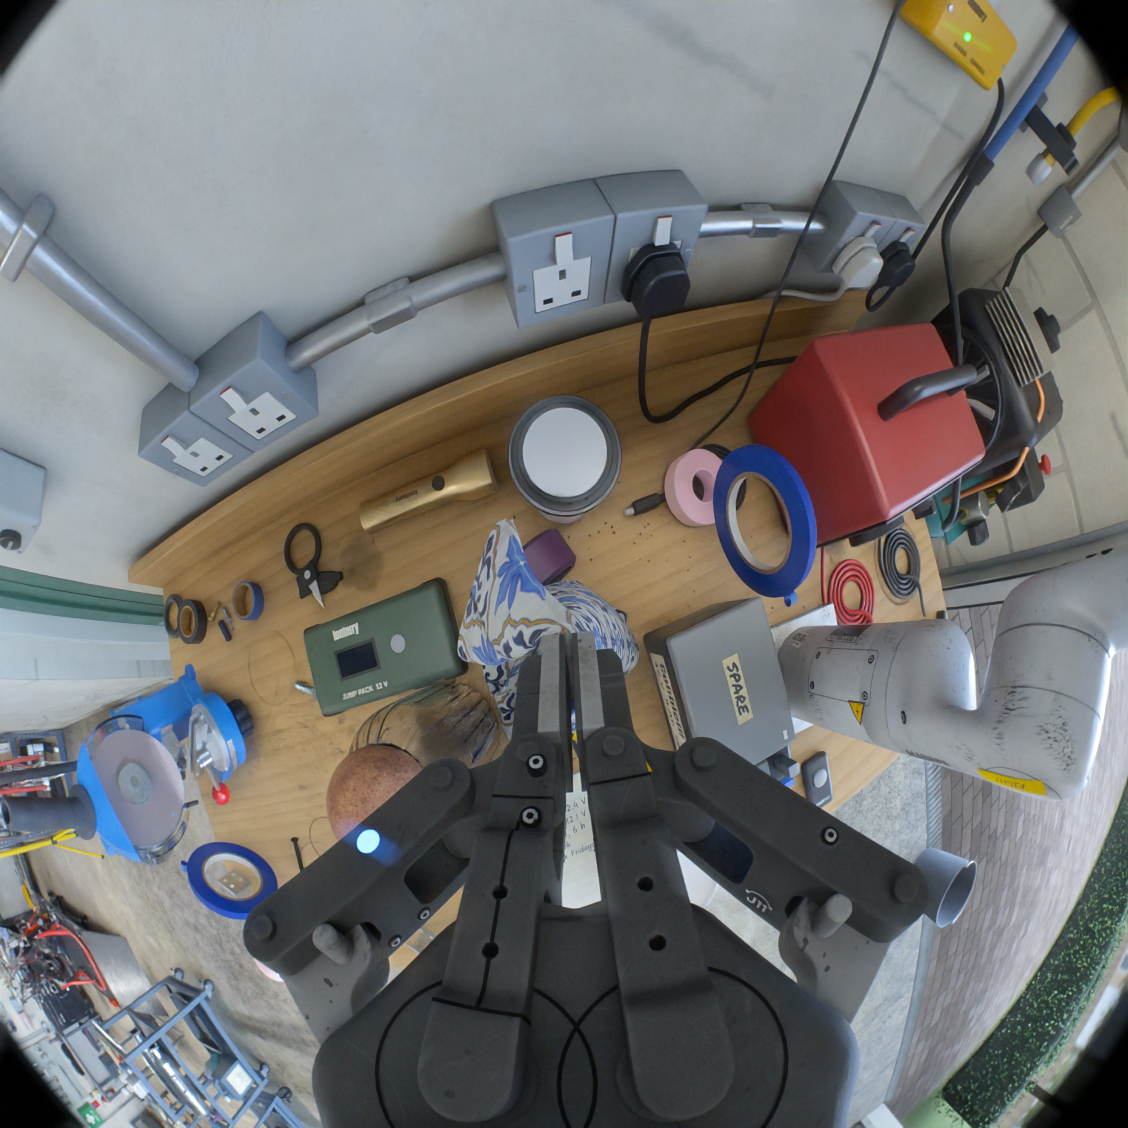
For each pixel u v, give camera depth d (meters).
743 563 0.358
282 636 0.397
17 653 0.358
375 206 0.183
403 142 0.152
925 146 0.161
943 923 0.714
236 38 0.053
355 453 0.372
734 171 0.224
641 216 0.213
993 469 0.417
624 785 0.070
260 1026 0.862
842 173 0.219
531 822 0.065
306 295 0.217
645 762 0.074
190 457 0.233
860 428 0.255
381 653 0.361
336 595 0.404
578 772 0.371
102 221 0.073
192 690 0.339
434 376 0.369
